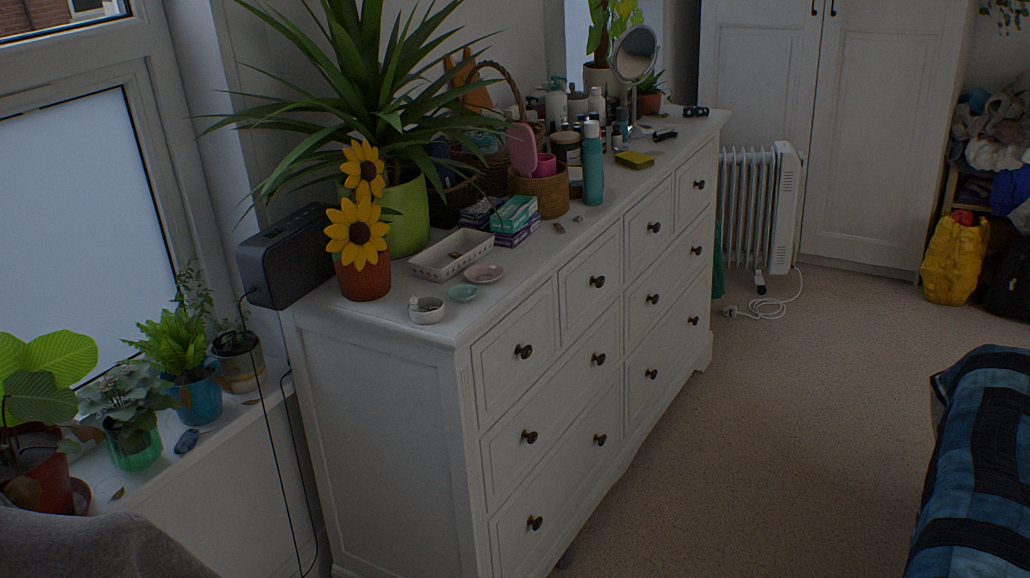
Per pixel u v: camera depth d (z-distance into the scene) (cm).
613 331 229.8
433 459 180.0
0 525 99.6
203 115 165.6
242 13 169.9
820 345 322.7
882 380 299.7
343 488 203.2
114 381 164.3
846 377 302.8
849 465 260.9
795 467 261.7
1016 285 320.5
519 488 197.8
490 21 249.7
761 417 285.2
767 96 356.5
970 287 333.2
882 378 300.8
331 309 170.4
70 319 171.4
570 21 327.2
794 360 314.6
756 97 359.1
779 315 344.7
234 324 203.2
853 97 338.8
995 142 340.3
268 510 207.8
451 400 167.5
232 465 194.4
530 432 197.1
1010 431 180.3
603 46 277.6
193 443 173.8
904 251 354.0
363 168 163.2
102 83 165.3
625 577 226.8
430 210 200.0
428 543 194.5
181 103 178.5
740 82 359.9
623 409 249.2
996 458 173.1
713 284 327.1
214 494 191.3
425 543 195.1
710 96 368.8
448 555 192.4
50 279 166.1
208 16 165.4
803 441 272.6
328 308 170.8
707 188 276.9
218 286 196.7
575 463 224.6
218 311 198.1
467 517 181.2
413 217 185.1
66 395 153.3
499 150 225.6
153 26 169.5
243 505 199.9
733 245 400.1
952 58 314.2
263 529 207.5
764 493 252.2
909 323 332.7
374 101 177.2
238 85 173.5
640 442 264.3
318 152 182.9
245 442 196.5
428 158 175.9
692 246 274.6
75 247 169.3
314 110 177.3
